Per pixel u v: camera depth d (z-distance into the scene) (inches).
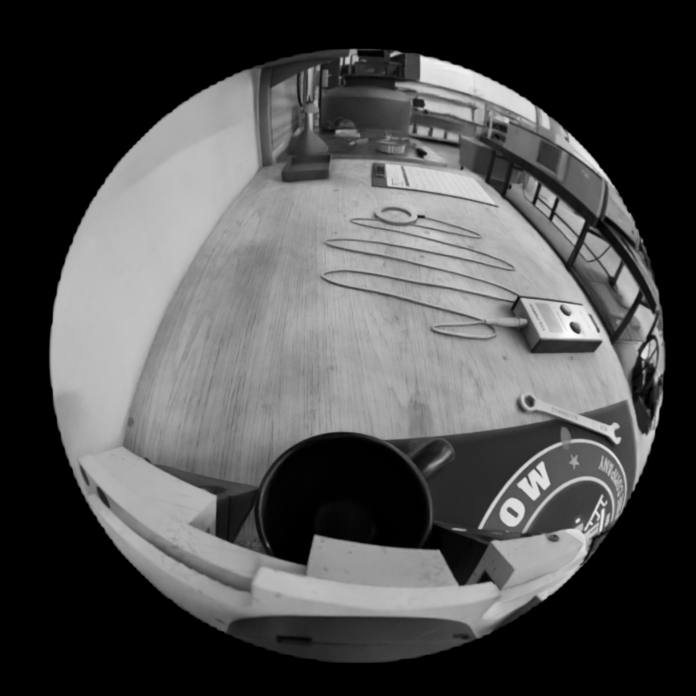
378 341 11.98
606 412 9.93
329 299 13.37
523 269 16.15
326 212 18.93
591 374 11.33
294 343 11.76
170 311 12.79
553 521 7.24
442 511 7.98
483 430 9.70
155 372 10.57
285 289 13.73
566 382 11.01
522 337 12.52
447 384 10.85
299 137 29.55
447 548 3.80
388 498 6.77
